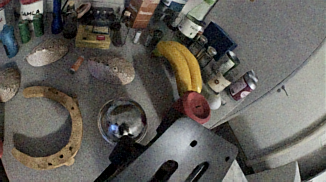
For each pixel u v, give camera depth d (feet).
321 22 0.592
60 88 0.623
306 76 2.666
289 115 3.328
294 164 1.930
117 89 0.837
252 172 4.300
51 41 0.662
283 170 2.151
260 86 1.648
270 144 3.956
